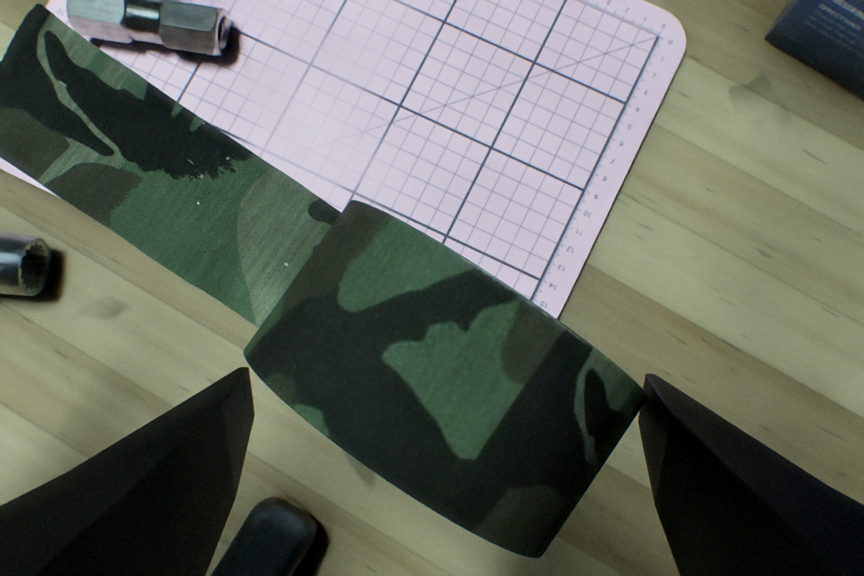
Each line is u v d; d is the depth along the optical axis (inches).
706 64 14.56
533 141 14.21
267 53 14.48
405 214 14.01
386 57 14.46
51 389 13.69
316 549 13.27
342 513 13.36
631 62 14.43
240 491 13.42
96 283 13.97
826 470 13.45
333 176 14.12
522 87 14.37
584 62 14.44
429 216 14.00
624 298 13.90
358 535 13.30
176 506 3.87
